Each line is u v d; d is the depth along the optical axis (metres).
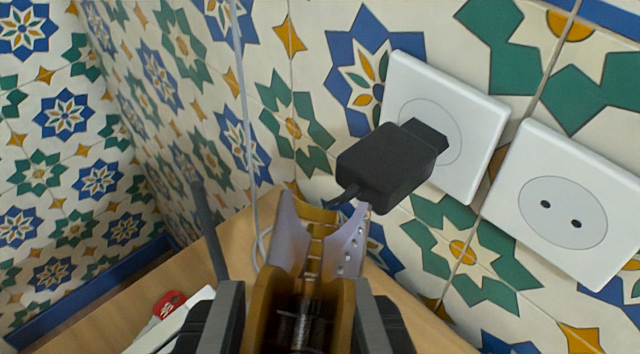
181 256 0.435
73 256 1.121
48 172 0.943
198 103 0.598
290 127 0.448
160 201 1.154
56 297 1.153
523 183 0.260
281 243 0.138
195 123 0.648
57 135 0.912
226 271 0.359
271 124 0.474
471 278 0.359
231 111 0.533
